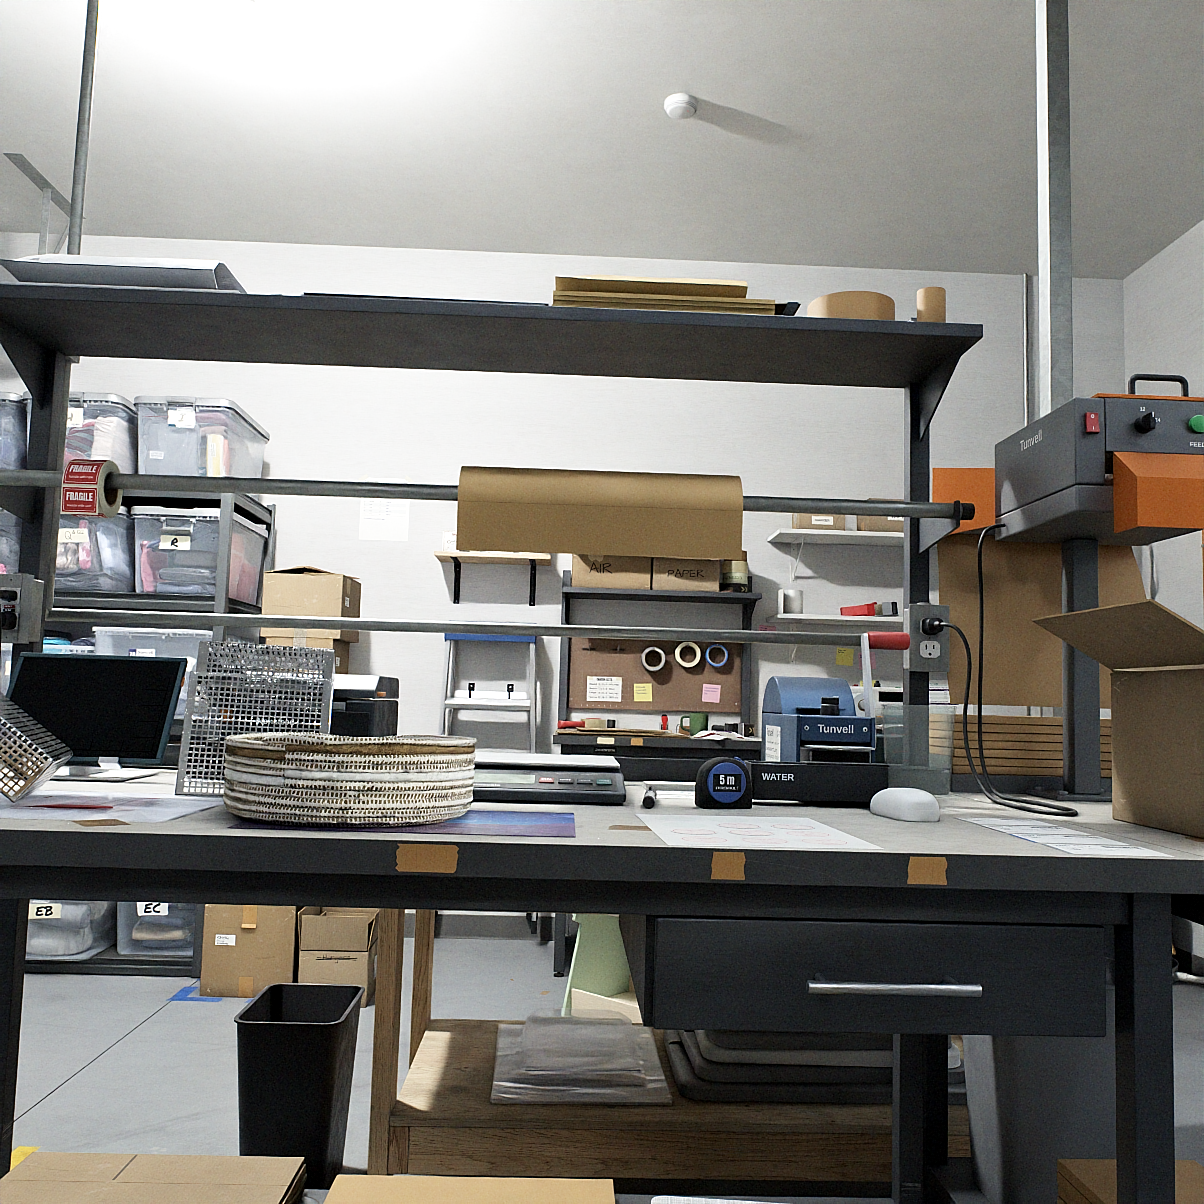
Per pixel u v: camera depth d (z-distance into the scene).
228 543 4.004
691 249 4.807
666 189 4.250
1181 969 4.337
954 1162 1.953
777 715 1.709
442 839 1.042
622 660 4.728
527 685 4.656
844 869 1.039
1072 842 1.164
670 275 4.918
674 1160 2.052
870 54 3.327
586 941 3.466
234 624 1.909
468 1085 2.215
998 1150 1.755
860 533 4.554
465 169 4.136
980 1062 1.822
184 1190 1.644
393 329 1.722
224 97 3.677
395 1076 2.101
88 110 1.985
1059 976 1.080
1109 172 4.005
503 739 4.704
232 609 4.094
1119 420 1.568
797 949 1.074
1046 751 1.854
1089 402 1.569
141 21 3.266
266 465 4.776
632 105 3.655
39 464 1.857
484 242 4.798
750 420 4.870
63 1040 3.138
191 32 3.315
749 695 4.707
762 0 3.086
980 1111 1.827
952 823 1.327
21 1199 1.598
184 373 4.800
